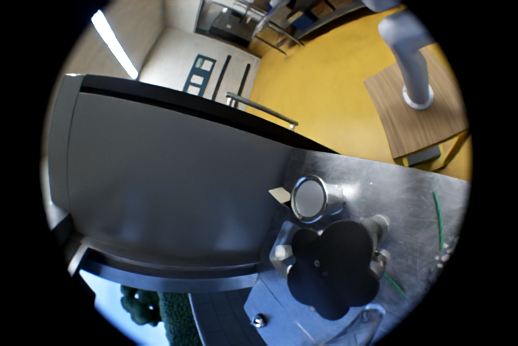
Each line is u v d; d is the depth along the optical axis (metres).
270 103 2.790
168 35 2.550
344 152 1.282
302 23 1.642
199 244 0.471
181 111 0.395
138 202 0.356
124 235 0.332
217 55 3.338
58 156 0.166
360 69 1.144
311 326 0.243
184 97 0.381
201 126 0.421
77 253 0.143
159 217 0.394
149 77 2.655
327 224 0.359
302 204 0.325
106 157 0.288
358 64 1.162
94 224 0.266
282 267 0.443
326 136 1.514
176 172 0.406
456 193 0.079
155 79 2.747
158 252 0.398
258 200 0.557
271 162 0.556
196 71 3.189
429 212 0.133
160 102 0.359
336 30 1.420
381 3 0.080
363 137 1.114
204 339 0.639
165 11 1.805
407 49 0.120
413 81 0.186
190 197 0.437
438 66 0.130
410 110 0.278
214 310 1.116
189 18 2.225
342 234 0.122
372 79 0.410
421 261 0.108
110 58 1.138
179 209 0.424
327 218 0.365
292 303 0.349
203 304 1.159
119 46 1.191
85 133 0.233
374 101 0.408
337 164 0.377
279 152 0.566
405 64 0.163
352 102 1.248
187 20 2.292
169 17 2.062
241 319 1.063
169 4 1.599
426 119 0.224
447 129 0.153
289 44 2.567
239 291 1.560
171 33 2.569
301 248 0.162
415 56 0.123
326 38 1.611
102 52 0.864
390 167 0.240
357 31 1.099
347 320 0.174
